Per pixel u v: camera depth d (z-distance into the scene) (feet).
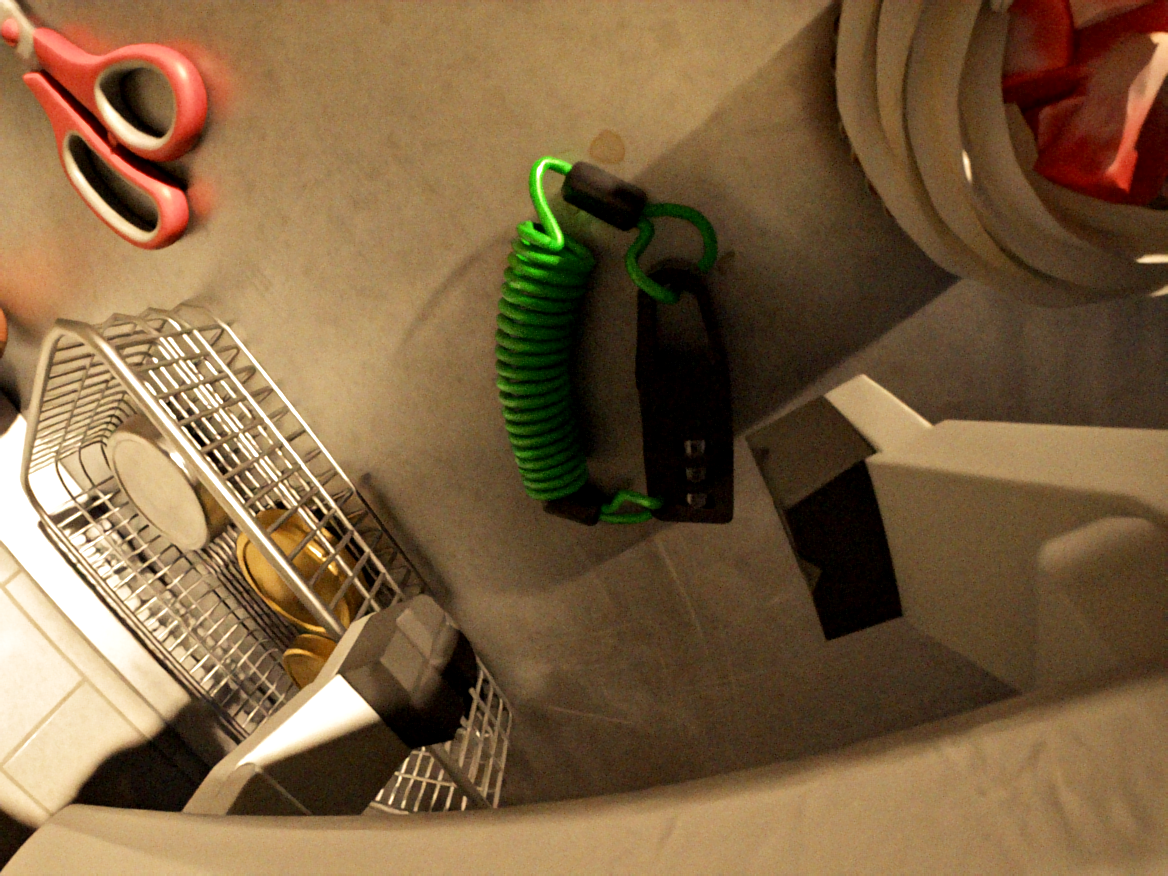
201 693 1.163
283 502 0.776
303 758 0.238
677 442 0.351
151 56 0.353
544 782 0.896
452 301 0.429
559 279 0.308
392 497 0.656
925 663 0.302
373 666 0.230
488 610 0.686
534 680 0.721
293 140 0.392
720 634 0.465
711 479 0.362
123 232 0.546
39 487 1.247
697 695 0.535
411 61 0.288
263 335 0.595
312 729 0.240
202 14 0.326
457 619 0.741
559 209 0.316
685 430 0.332
